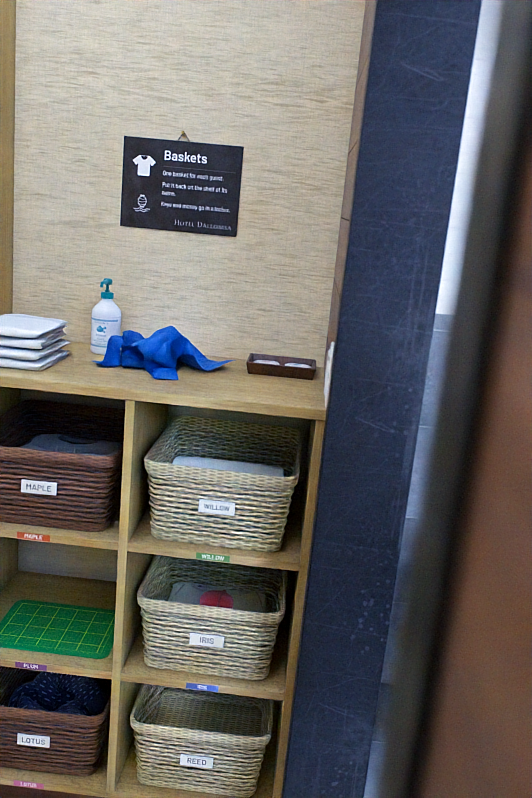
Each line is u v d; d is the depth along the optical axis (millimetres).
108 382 1628
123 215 1932
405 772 317
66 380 1611
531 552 210
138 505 1768
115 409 2030
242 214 1918
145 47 1838
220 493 1663
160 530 1751
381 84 1199
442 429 315
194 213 1919
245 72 1837
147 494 1869
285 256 1936
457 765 263
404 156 1223
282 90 1841
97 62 1854
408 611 349
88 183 1924
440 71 1189
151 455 1720
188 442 2032
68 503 1700
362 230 1255
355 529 1382
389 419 1329
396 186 1235
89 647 1848
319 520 1383
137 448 1685
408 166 1226
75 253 1969
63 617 1966
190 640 1754
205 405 1588
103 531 1731
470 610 267
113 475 1706
